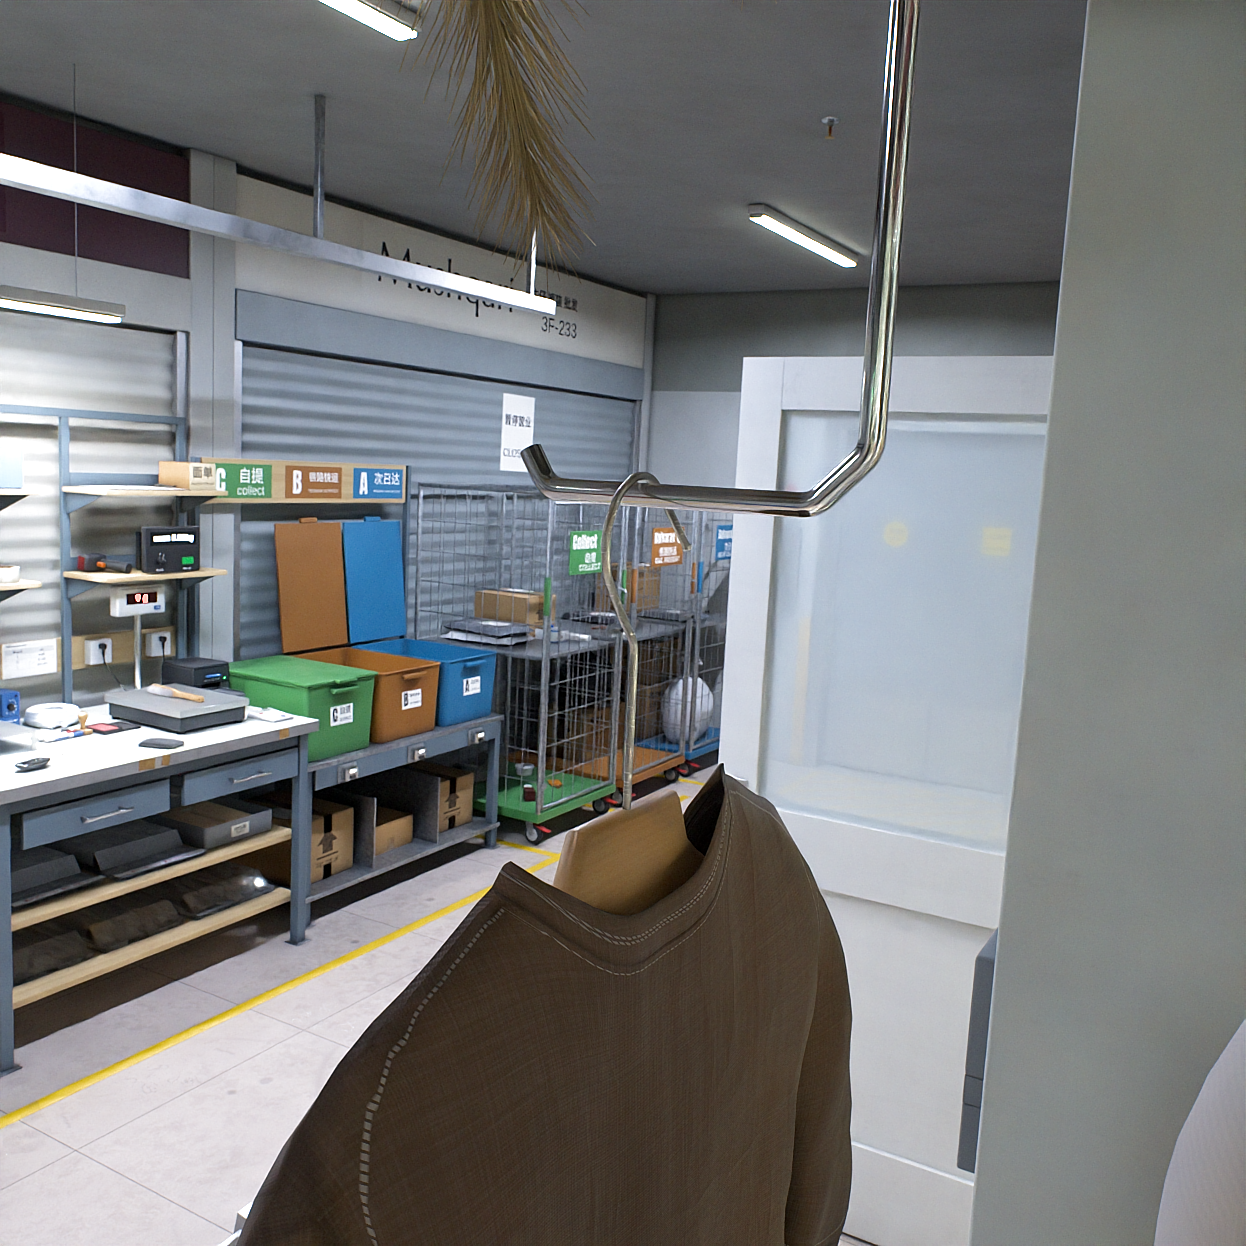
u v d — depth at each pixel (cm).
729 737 287.3
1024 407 245.5
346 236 521.0
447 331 585.1
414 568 590.6
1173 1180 35.2
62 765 351.3
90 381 424.6
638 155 424.4
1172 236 77.1
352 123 401.6
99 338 425.8
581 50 319.7
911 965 270.3
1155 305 78.0
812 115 367.1
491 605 607.4
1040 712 84.1
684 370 757.8
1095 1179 85.0
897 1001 272.8
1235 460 76.4
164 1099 327.7
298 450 515.1
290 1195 32.9
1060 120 359.7
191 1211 280.4
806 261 617.7
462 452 612.9
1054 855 84.5
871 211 494.7
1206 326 76.6
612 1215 45.0
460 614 627.8
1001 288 654.0
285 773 420.3
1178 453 78.1
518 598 597.6
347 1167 33.5
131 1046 355.5
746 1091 55.2
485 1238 37.2
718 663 764.0
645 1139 46.8
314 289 508.0
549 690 712.9
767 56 317.1
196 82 364.9
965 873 260.6
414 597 593.4
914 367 256.4
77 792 349.0
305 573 512.6
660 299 762.1
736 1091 54.3
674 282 709.1
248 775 405.2
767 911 57.1
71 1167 295.0
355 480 532.7
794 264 628.3
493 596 606.3
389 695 481.1
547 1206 40.4
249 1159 302.0
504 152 429.5
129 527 445.3
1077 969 84.3
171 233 442.8
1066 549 82.2
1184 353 77.4
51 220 401.1
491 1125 38.0
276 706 449.4
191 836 411.4
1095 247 79.5
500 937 39.8
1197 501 77.8
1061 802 83.9
